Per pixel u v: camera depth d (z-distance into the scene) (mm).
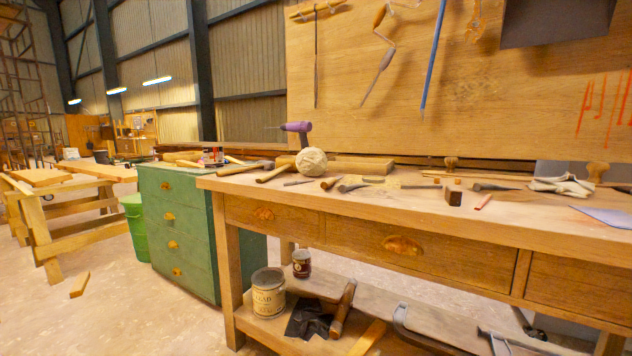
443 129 965
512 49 813
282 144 4067
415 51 970
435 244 547
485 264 501
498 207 528
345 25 1102
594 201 562
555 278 443
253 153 3700
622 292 398
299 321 966
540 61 782
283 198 714
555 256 438
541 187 646
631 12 664
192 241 1302
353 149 1187
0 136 10509
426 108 985
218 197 948
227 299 1041
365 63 1084
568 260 429
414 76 988
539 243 414
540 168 1150
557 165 1024
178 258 1423
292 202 698
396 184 769
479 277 511
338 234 683
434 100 965
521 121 834
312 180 820
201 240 1251
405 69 1001
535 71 792
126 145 8450
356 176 914
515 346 856
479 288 515
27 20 3876
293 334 922
